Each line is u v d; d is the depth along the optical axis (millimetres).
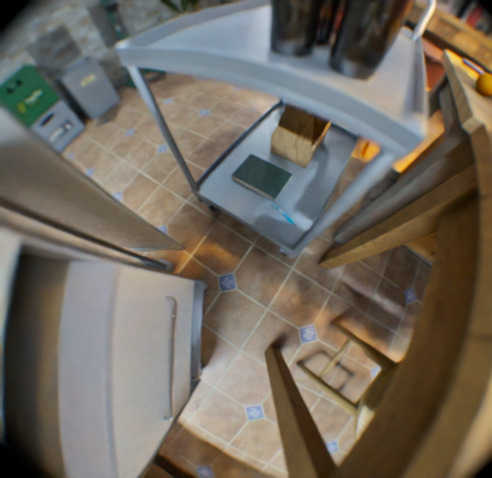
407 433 95
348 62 157
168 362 358
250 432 581
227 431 581
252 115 1145
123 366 210
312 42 172
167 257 831
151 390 271
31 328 179
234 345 712
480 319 78
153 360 297
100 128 1172
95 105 1135
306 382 656
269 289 788
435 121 1265
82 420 143
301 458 156
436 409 89
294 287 790
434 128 1220
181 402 396
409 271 803
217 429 583
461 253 156
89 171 1019
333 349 700
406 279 790
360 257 514
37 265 213
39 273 209
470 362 70
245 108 1173
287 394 318
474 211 156
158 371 309
